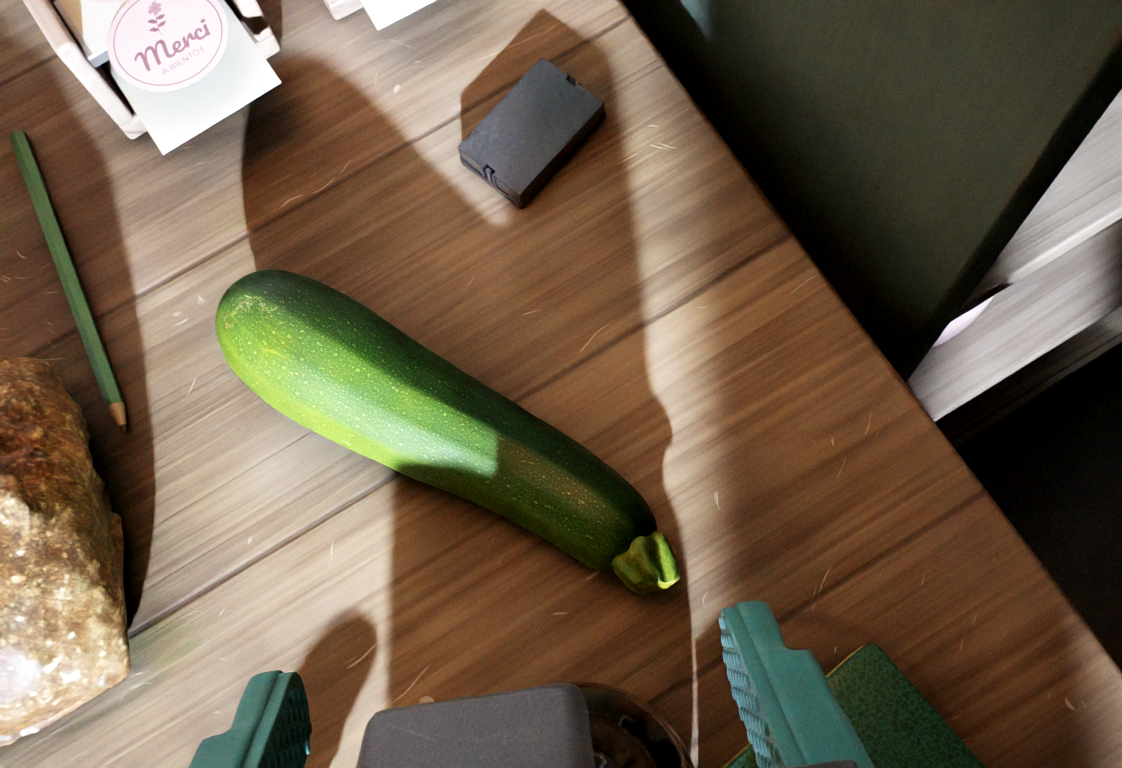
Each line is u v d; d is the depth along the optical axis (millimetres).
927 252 451
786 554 438
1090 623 1282
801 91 476
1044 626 424
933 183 417
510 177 481
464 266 484
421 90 512
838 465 447
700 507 446
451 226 490
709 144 493
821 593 433
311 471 461
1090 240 911
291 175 503
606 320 472
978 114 368
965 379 884
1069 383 1366
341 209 496
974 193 395
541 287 479
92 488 428
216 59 450
